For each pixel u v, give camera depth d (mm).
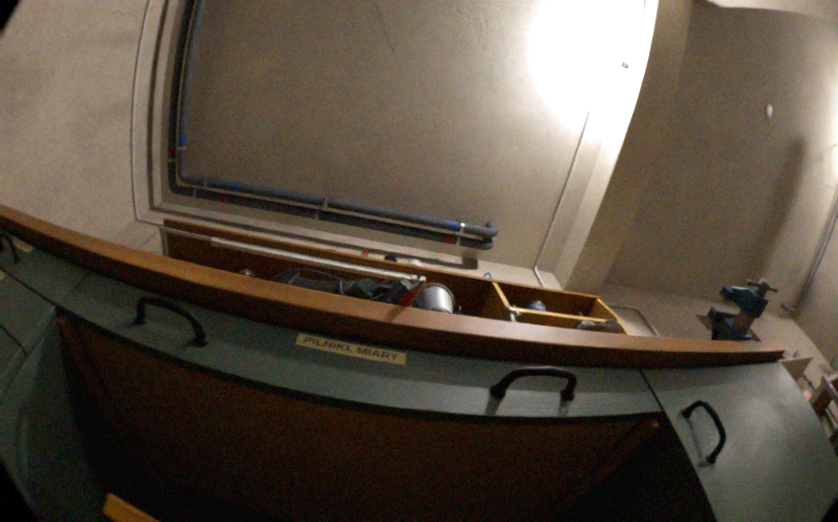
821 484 177
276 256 1366
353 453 421
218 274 423
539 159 1845
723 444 306
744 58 1484
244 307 414
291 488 485
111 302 343
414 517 544
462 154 1824
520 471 465
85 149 1016
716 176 1894
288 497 507
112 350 339
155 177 1712
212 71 1528
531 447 431
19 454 114
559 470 477
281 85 1608
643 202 1974
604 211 1778
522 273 2085
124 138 1309
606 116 1734
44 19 400
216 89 1577
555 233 2051
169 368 348
